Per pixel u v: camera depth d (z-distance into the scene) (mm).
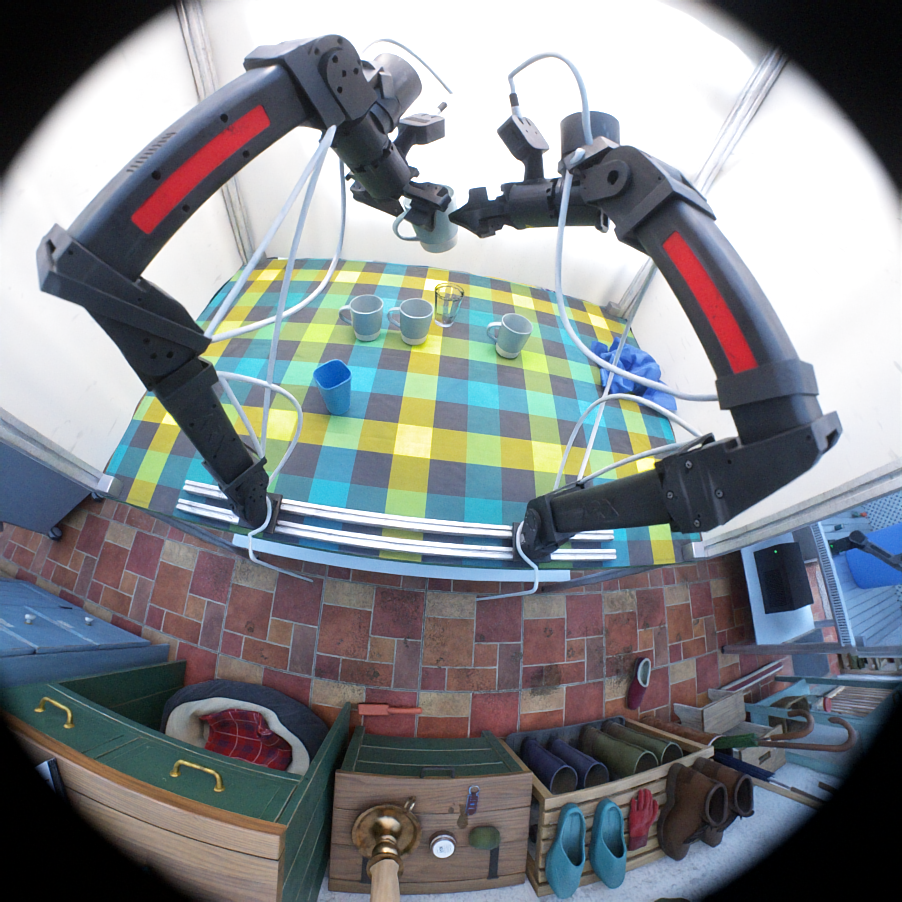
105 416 440
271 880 187
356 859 422
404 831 477
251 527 449
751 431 137
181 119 104
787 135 286
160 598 1009
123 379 484
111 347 431
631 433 708
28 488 743
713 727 841
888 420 217
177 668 842
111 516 1114
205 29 273
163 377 192
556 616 1285
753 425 135
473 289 901
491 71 420
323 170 643
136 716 576
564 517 364
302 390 626
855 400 266
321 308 766
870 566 660
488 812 536
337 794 519
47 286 79
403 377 680
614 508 275
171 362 179
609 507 281
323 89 137
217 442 285
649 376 741
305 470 542
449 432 627
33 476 749
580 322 911
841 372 290
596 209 225
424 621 1212
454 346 753
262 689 887
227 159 132
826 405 317
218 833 208
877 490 212
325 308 767
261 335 691
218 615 1049
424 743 859
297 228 217
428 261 923
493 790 575
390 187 278
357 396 638
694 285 154
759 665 1177
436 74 218
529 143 218
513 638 1216
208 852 188
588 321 924
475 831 487
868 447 246
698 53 290
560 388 739
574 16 295
